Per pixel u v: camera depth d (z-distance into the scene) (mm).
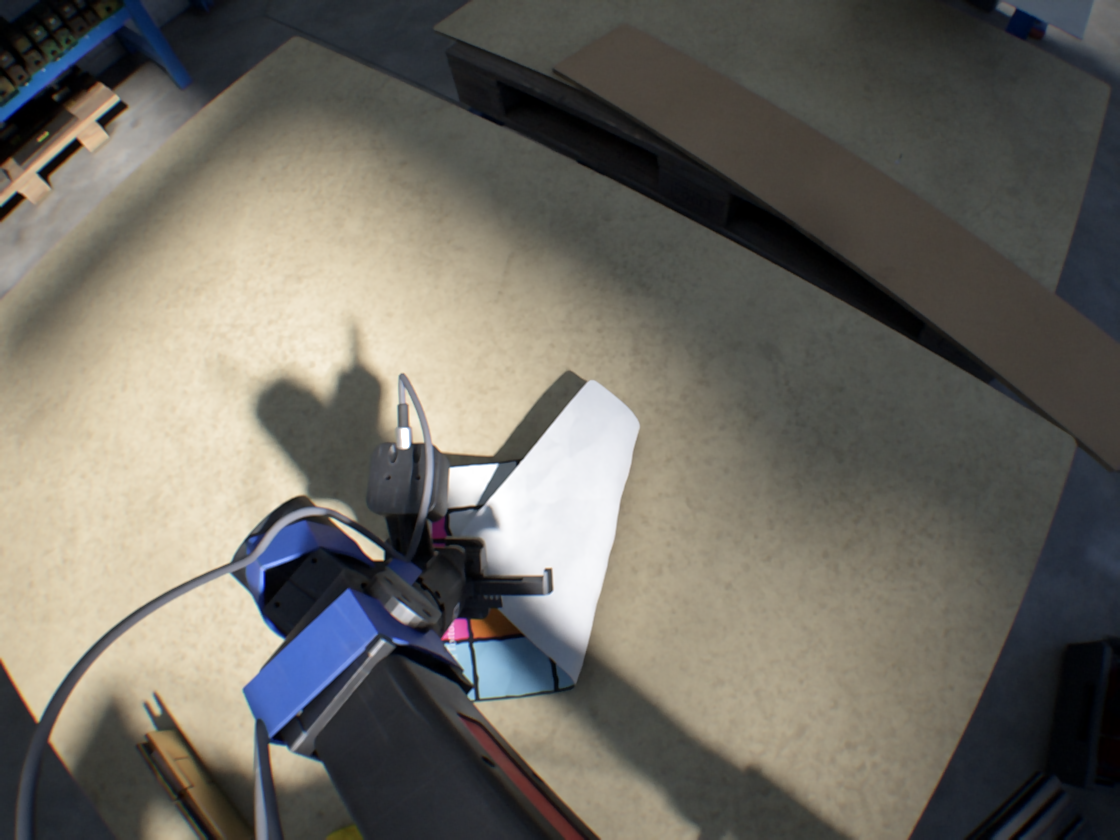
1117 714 989
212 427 589
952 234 919
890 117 1059
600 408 556
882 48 1158
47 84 1906
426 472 349
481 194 722
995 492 543
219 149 787
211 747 444
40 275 696
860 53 1148
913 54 1151
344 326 643
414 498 369
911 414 583
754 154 997
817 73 1115
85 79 2122
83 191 1979
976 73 1128
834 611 501
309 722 198
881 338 623
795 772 441
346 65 858
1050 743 1117
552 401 599
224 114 824
